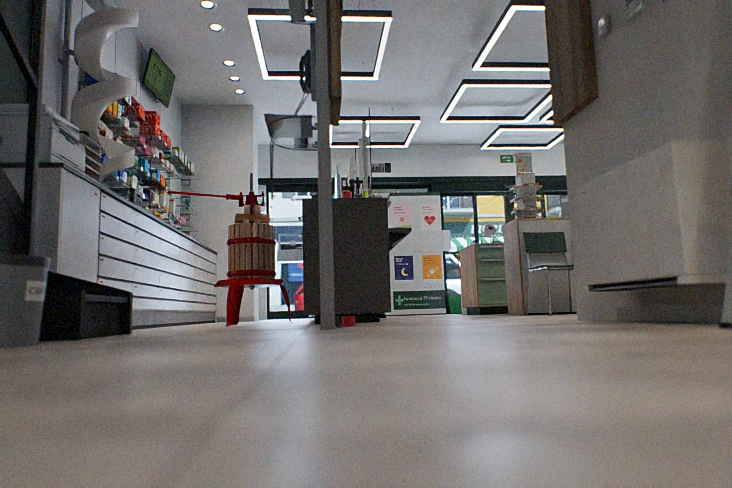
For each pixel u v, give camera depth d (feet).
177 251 17.059
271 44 19.130
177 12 16.945
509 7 16.185
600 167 8.946
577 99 9.319
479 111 26.248
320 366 2.627
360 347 3.949
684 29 6.840
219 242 23.631
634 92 7.945
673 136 7.092
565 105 9.774
